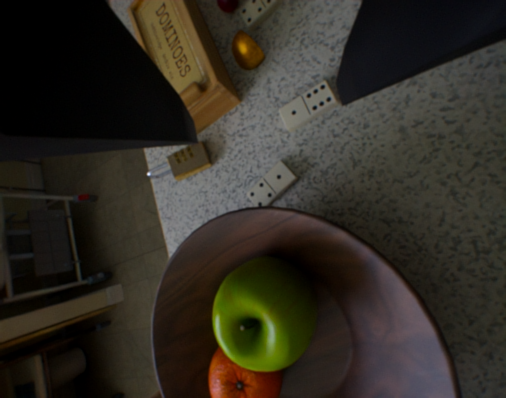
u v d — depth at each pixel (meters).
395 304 0.147
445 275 0.179
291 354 0.149
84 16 0.051
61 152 0.051
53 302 1.670
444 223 0.180
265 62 0.248
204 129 0.279
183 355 0.227
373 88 0.074
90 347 1.551
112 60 0.057
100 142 0.051
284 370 0.219
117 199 1.465
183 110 0.091
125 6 0.348
